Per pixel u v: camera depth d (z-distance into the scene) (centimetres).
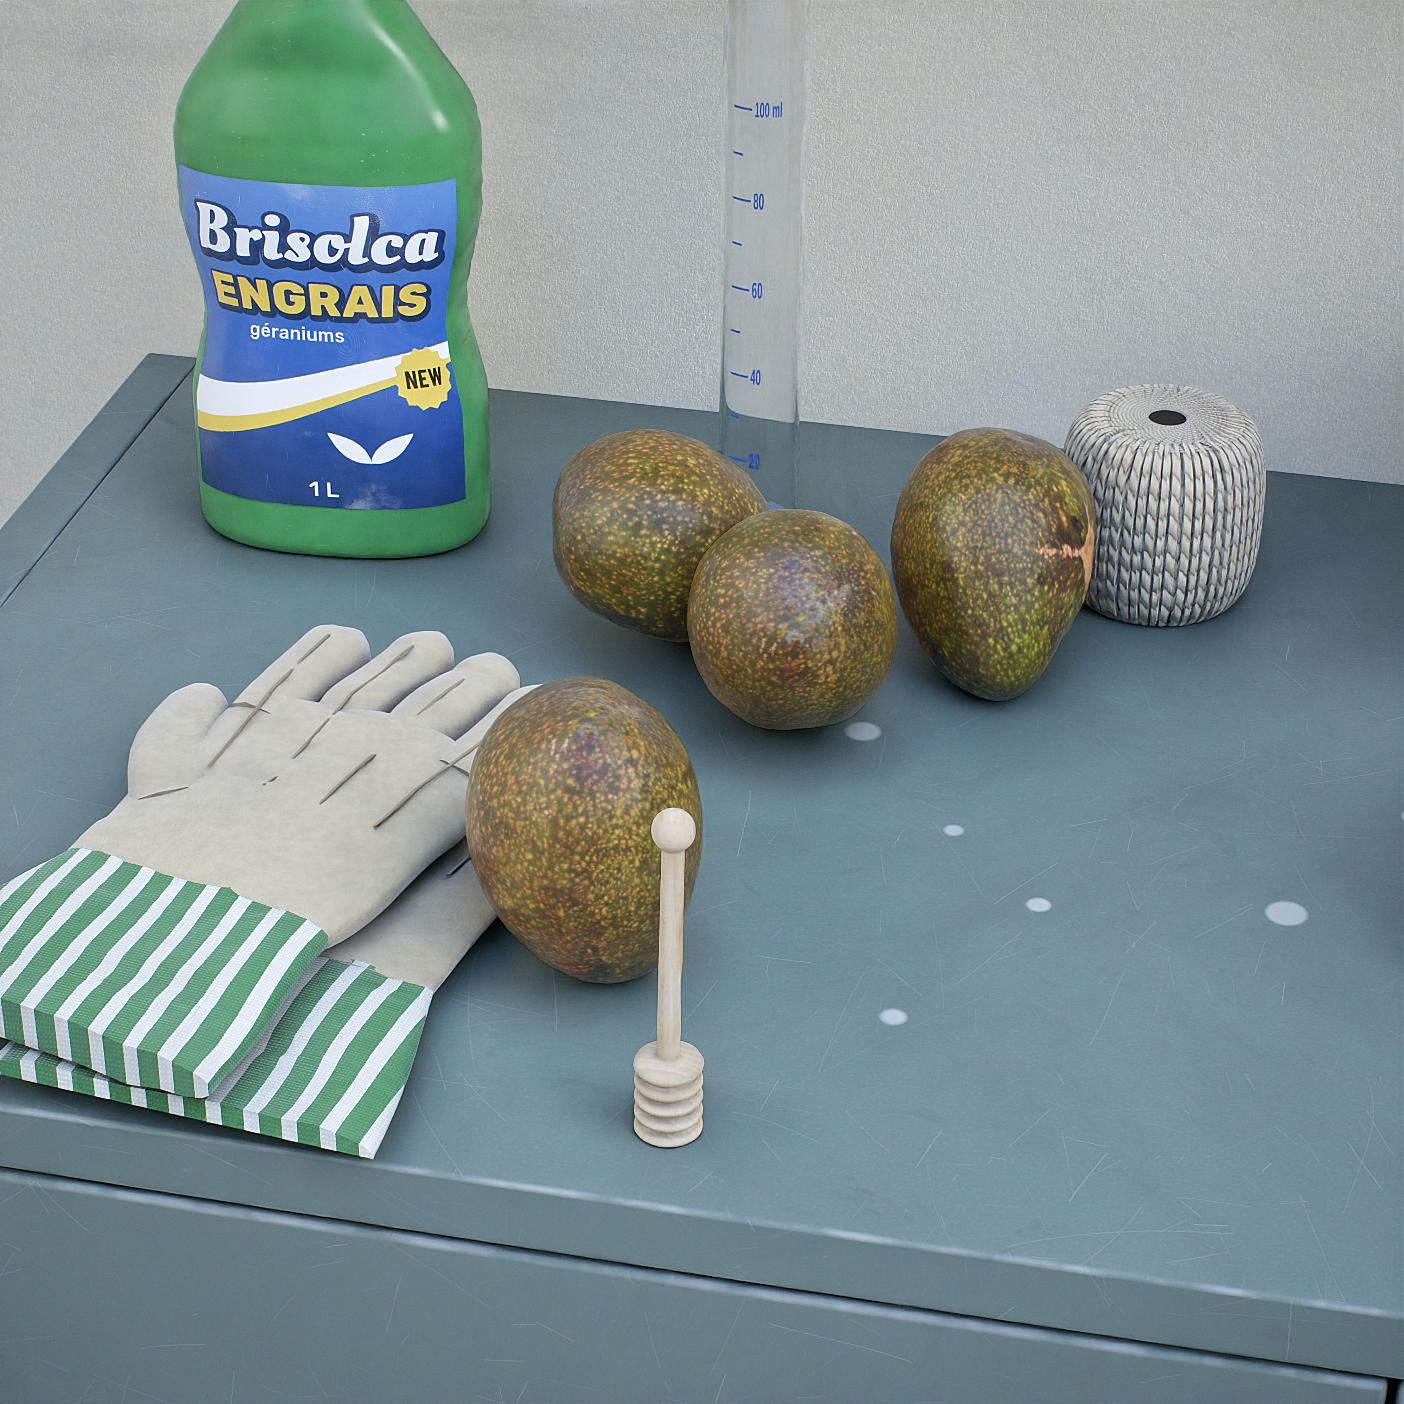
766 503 119.8
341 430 124.4
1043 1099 99.6
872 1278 95.0
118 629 123.0
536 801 98.5
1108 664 121.4
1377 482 133.7
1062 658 121.7
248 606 124.5
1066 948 106.3
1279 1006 103.7
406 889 106.3
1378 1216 95.1
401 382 123.6
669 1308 97.2
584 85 133.1
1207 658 121.8
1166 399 123.8
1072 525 117.6
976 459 117.5
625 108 133.2
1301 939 106.8
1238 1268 93.2
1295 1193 96.0
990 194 131.7
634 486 116.1
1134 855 110.8
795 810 113.0
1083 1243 94.1
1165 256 131.4
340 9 117.0
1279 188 129.0
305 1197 98.1
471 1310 98.9
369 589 125.6
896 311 135.2
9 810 112.6
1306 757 116.1
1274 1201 95.7
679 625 118.2
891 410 137.5
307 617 123.8
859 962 105.5
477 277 138.5
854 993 104.1
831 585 110.9
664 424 137.6
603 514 116.0
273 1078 97.7
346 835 105.8
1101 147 129.7
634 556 115.9
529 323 139.0
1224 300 131.8
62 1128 98.8
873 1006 103.6
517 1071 100.6
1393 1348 92.2
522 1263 97.6
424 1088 99.9
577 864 98.7
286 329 123.0
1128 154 129.6
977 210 132.2
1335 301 130.8
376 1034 99.6
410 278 121.5
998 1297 94.3
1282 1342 92.9
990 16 128.0
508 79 133.7
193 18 135.3
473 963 105.3
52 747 116.0
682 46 131.3
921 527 117.7
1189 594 122.3
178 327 142.8
